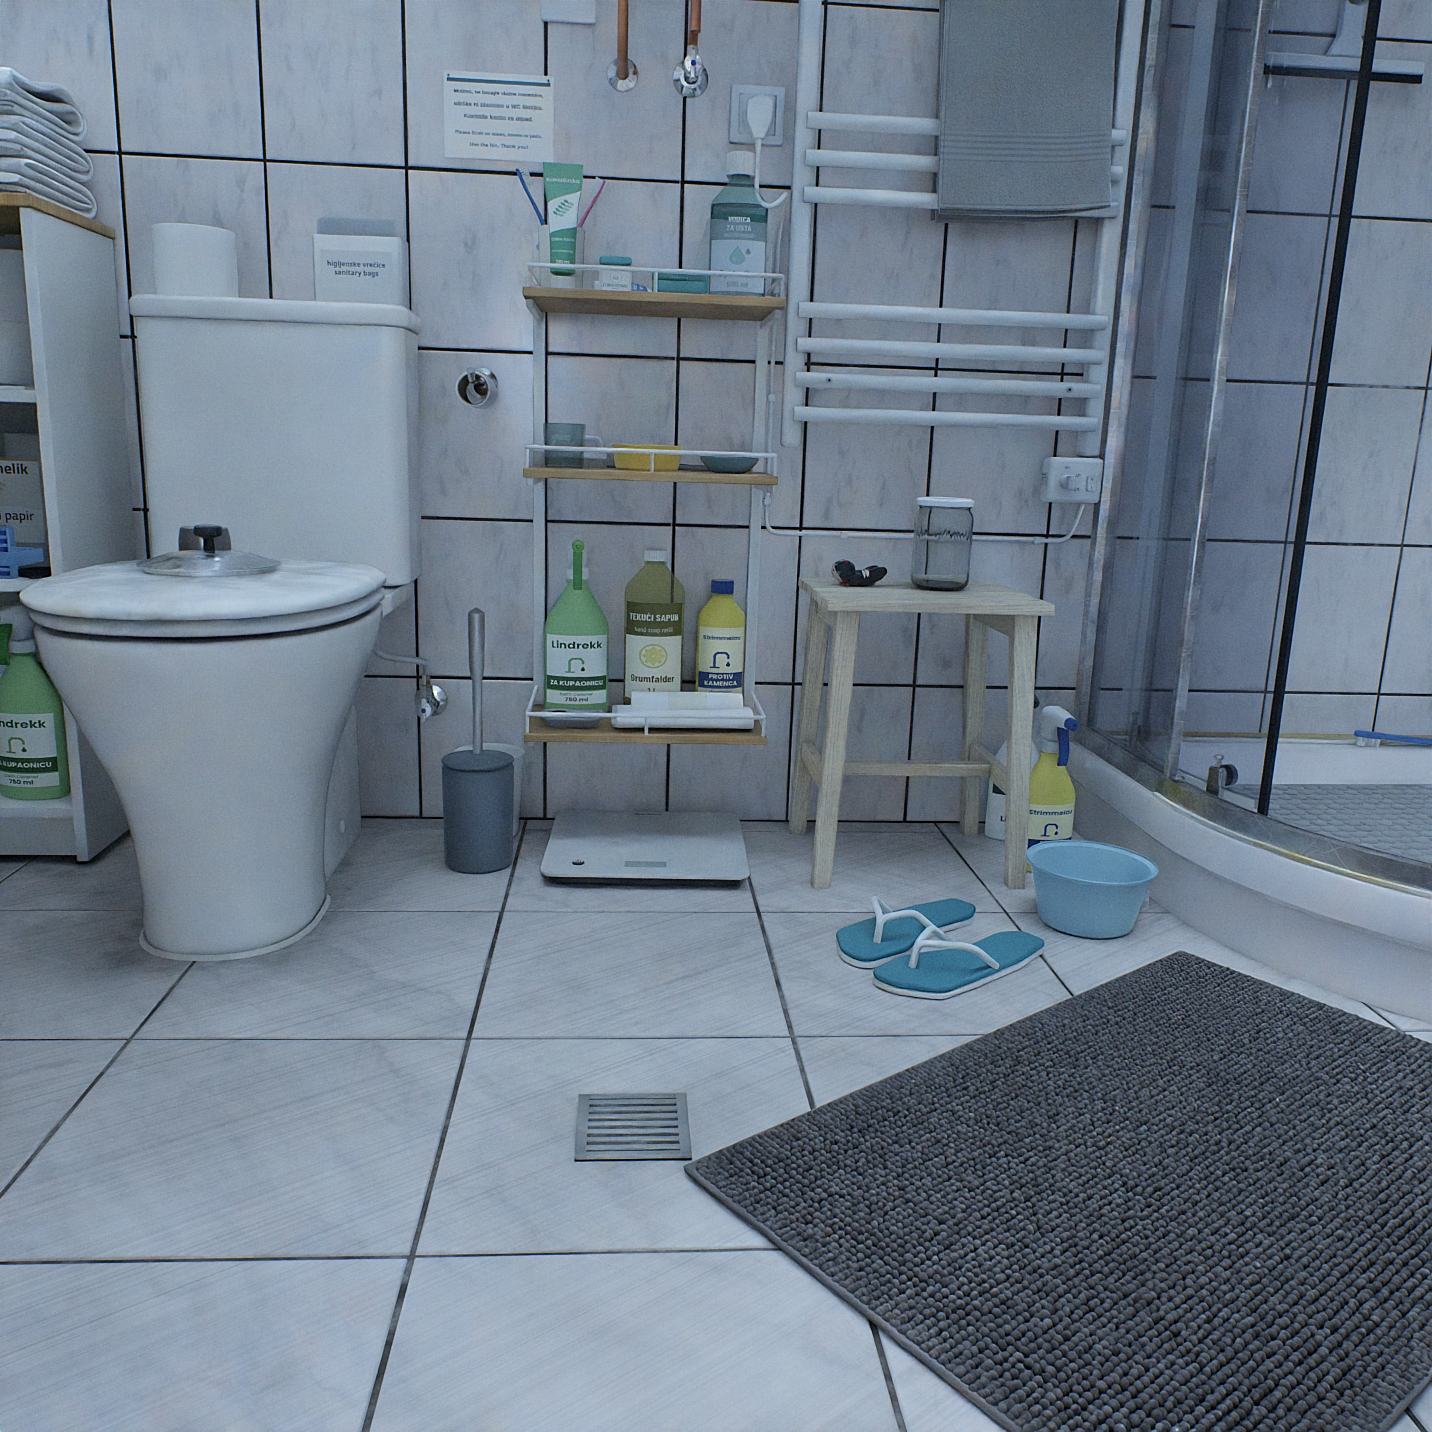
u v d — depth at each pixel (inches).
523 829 76.62
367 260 66.26
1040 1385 31.87
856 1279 35.62
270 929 57.22
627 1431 30.29
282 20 67.13
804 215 68.71
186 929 55.90
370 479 66.46
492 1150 42.12
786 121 70.29
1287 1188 40.87
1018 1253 36.91
